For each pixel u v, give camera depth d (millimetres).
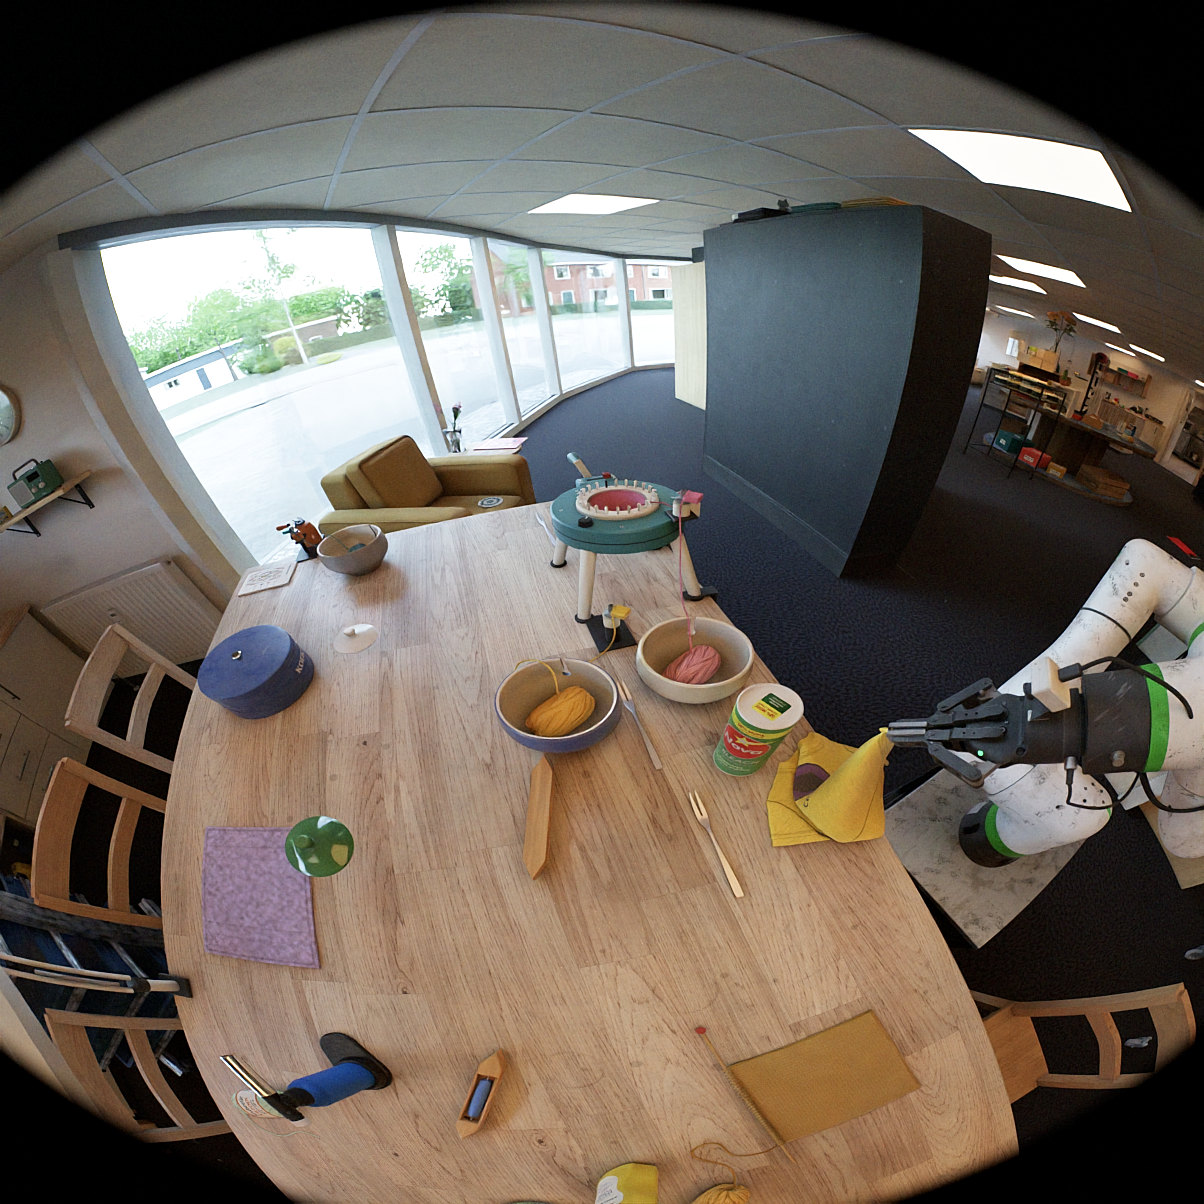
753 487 2319
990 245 610
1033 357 2257
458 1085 221
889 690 1422
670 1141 139
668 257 4474
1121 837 764
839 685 1465
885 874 410
